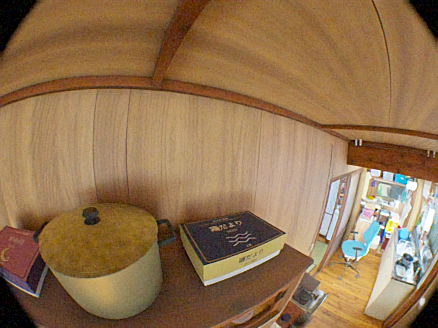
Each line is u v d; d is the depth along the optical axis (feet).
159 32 0.508
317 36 0.439
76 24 0.223
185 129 1.366
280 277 0.839
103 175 1.031
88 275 0.304
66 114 0.761
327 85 0.931
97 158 0.987
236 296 0.698
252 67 0.904
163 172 1.317
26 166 0.533
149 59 0.763
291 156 2.272
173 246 1.169
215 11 0.398
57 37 0.210
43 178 0.678
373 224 5.314
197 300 0.651
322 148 2.918
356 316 2.292
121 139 1.081
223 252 0.860
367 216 6.670
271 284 0.783
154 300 0.579
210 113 1.469
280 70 0.885
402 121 0.927
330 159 3.295
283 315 2.317
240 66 0.907
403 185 5.924
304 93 1.233
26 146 0.517
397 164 2.599
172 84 1.153
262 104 1.699
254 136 1.805
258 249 0.931
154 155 1.254
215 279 0.807
